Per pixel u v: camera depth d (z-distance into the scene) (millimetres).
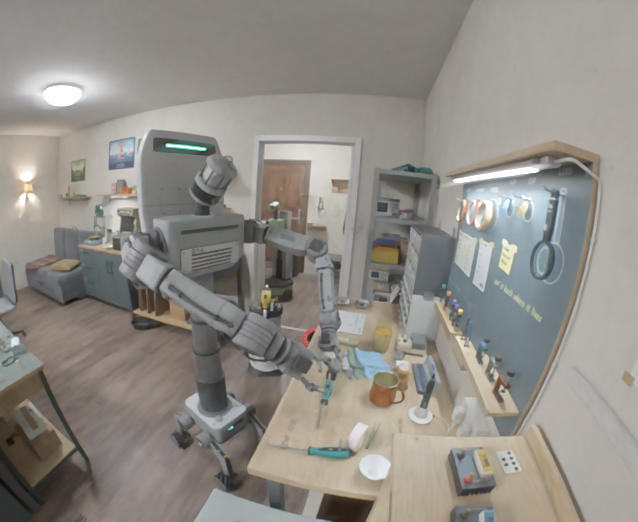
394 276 2555
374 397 840
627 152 227
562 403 323
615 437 171
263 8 1041
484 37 743
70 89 1497
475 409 622
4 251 2487
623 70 187
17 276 2772
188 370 2145
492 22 643
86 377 1708
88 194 3270
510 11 498
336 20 1154
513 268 580
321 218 4938
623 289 243
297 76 2001
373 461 602
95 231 3085
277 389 2084
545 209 454
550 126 438
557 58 357
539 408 384
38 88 1292
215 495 555
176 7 920
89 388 1605
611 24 170
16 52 676
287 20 1167
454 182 1253
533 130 513
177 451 1330
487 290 722
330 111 2427
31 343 1818
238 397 1931
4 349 795
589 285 323
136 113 2807
